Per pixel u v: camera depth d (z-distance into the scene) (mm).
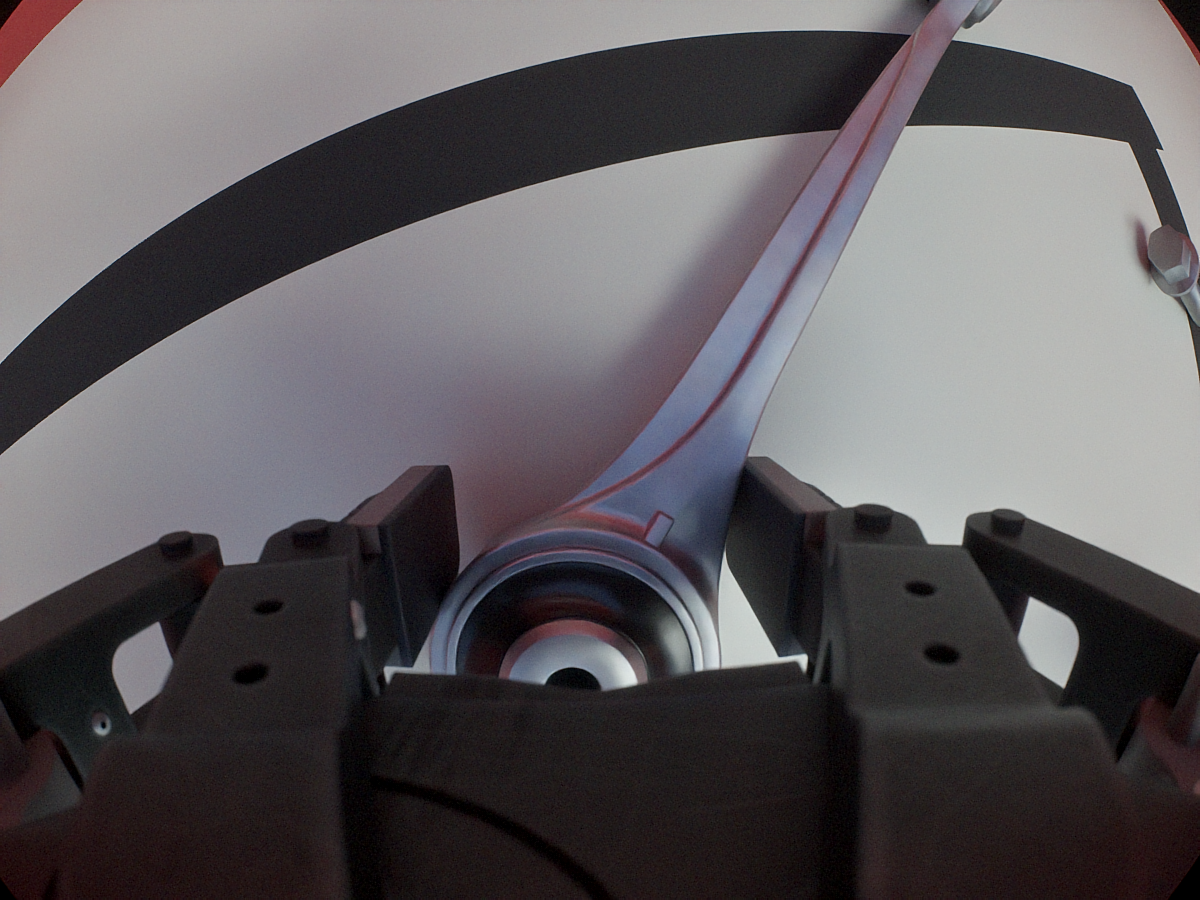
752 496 91
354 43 116
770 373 95
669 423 99
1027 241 118
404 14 115
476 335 119
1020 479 120
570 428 120
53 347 118
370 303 118
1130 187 116
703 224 118
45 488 120
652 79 116
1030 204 117
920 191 117
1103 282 118
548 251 118
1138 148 115
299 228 117
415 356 119
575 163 117
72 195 116
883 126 93
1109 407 119
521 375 119
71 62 113
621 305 119
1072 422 120
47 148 115
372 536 71
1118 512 121
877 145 93
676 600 90
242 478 120
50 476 120
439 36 116
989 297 118
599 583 90
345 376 119
